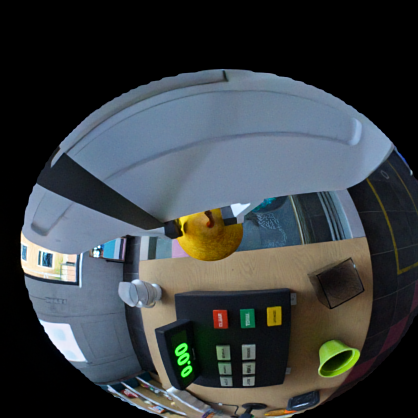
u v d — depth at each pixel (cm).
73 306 92.8
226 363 20.9
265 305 24.2
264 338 22.4
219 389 24.9
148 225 5.7
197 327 24.2
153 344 36.1
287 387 19.3
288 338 21.8
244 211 8.7
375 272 82.3
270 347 21.7
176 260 39.2
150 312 38.9
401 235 71.6
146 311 39.5
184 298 26.3
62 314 69.7
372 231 90.2
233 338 23.0
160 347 17.1
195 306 25.4
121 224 5.2
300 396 14.7
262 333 22.8
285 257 29.7
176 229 10.0
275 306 24.0
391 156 66.9
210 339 23.3
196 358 21.9
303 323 24.8
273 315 22.9
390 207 81.1
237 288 31.8
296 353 23.0
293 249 29.5
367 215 94.2
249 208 8.3
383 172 84.1
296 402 11.9
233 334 23.3
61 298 78.9
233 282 32.4
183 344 20.1
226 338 23.2
